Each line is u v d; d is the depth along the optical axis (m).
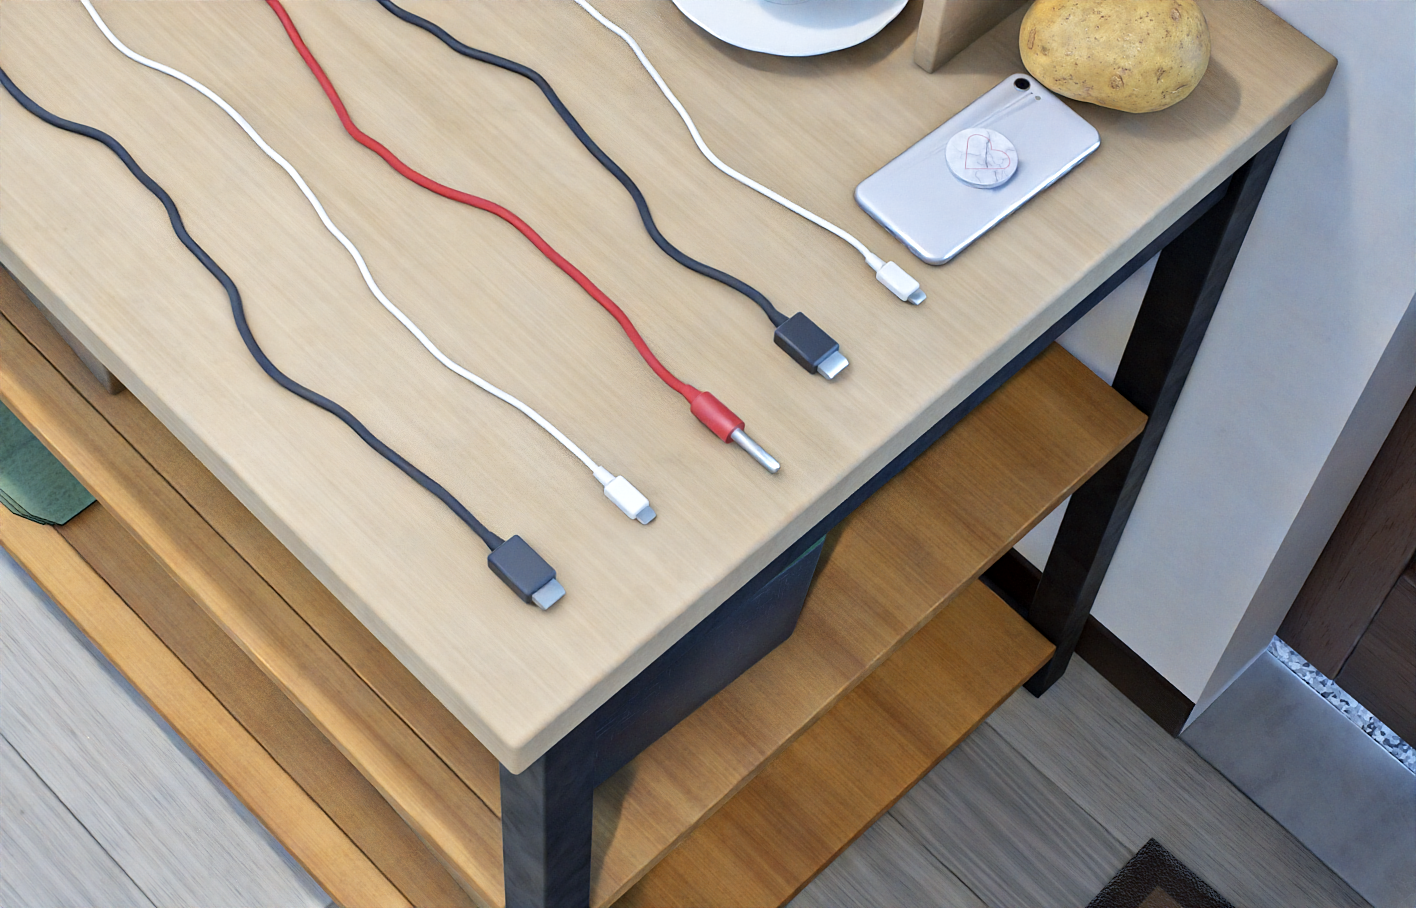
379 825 1.763
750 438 1.170
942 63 1.316
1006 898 1.870
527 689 1.099
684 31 1.322
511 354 1.198
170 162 1.250
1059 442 1.575
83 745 1.891
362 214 1.240
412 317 1.207
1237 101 1.320
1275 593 1.825
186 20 1.303
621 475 1.164
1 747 1.886
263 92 1.279
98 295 1.202
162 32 1.298
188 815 1.864
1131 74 1.258
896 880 1.873
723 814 1.785
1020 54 1.328
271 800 1.768
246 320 1.199
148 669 1.819
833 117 1.295
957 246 1.244
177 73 1.278
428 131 1.272
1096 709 1.965
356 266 1.222
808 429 1.185
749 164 1.274
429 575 1.128
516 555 1.124
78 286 1.204
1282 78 1.331
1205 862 1.898
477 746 1.431
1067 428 1.581
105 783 1.875
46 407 1.540
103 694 1.915
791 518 1.159
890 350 1.214
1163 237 1.359
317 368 1.187
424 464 1.161
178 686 1.813
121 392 1.550
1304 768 1.947
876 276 1.236
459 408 1.179
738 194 1.262
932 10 1.278
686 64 1.309
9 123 1.257
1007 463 1.564
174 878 1.836
